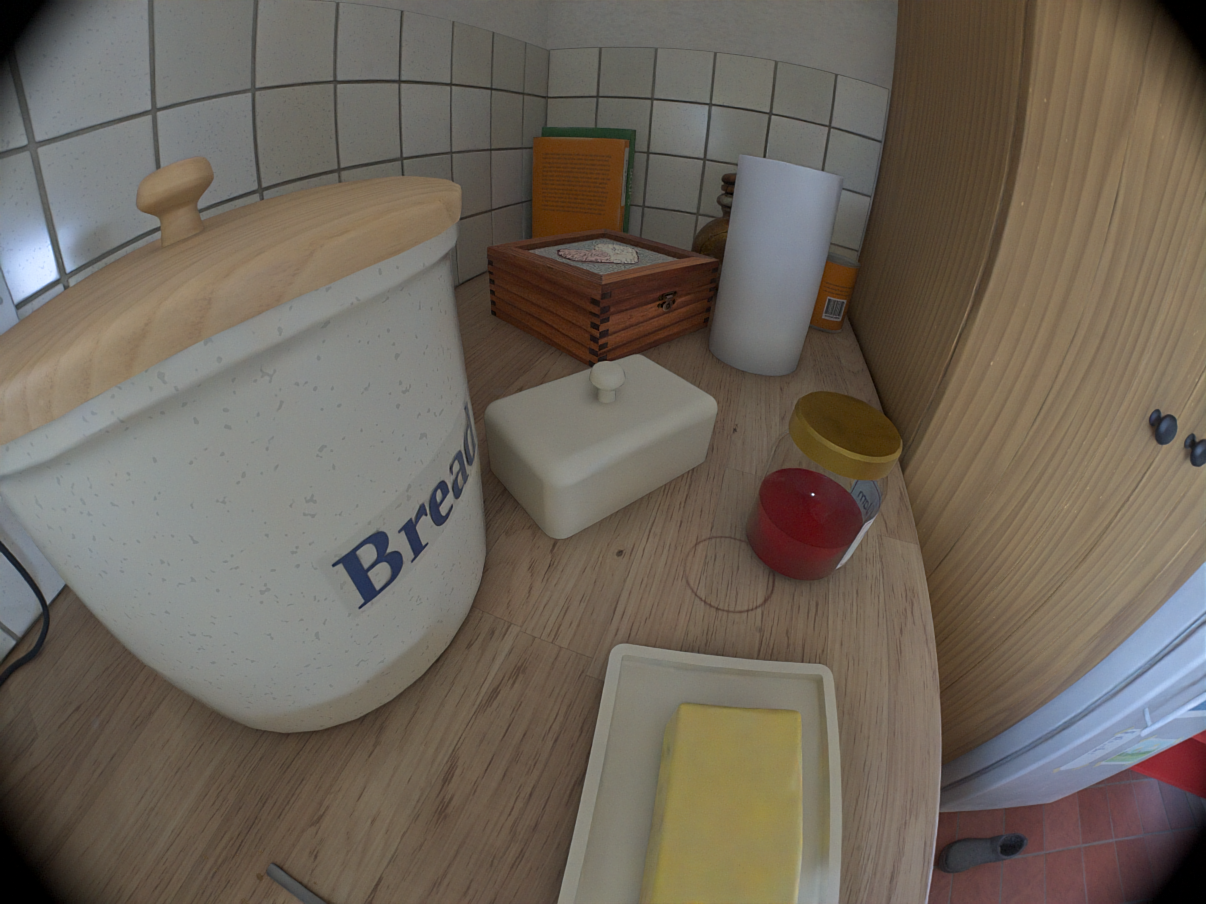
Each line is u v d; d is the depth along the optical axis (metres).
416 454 0.146
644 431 0.278
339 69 0.297
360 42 0.298
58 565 0.061
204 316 0.063
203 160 0.103
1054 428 0.270
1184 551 0.217
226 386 0.077
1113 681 0.322
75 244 0.133
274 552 0.103
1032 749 0.448
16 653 0.099
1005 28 0.136
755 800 0.123
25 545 0.123
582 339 0.445
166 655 0.092
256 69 0.213
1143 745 0.278
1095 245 0.173
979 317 0.261
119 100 0.112
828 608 0.239
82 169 0.113
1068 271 0.200
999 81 0.172
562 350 0.478
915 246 0.404
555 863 0.130
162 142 0.169
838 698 0.192
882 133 0.525
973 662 0.469
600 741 0.165
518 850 0.134
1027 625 0.395
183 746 0.126
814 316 0.594
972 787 0.560
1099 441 0.248
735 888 0.096
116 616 0.077
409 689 0.189
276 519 0.100
